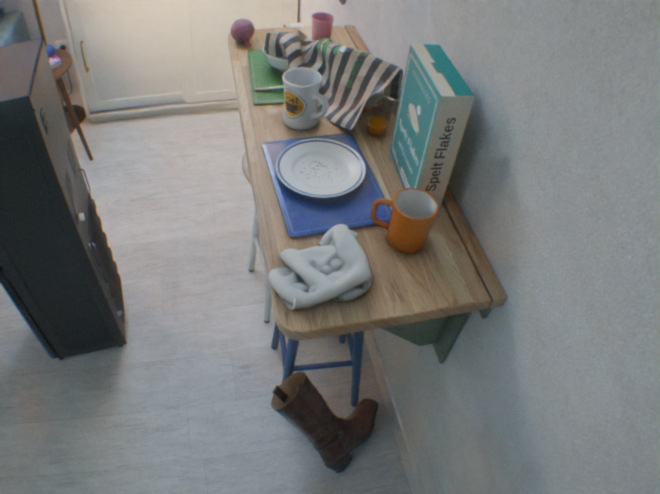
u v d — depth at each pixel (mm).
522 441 857
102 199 2237
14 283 1336
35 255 1294
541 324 781
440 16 989
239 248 2105
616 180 581
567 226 692
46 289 1405
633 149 544
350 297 837
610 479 618
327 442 1444
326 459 1461
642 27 492
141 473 1454
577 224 669
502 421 928
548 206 733
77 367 1673
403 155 1028
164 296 1913
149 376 1683
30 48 1102
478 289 882
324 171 1049
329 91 1233
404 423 1533
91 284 1455
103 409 1582
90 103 2517
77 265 1380
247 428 1594
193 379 1694
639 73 512
